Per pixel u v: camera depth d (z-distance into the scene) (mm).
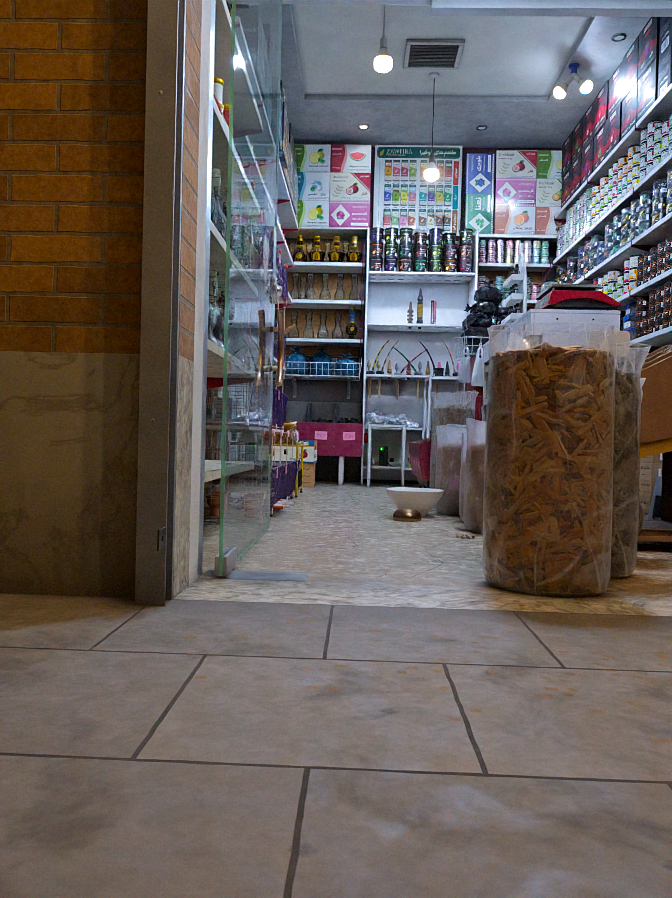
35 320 1626
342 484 5869
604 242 4833
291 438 4567
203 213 1828
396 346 6216
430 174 5006
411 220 6102
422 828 689
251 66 2118
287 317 6250
